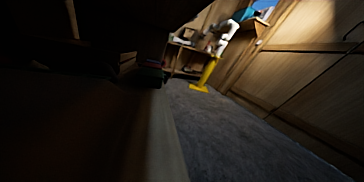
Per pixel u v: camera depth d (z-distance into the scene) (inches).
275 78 43.80
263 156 25.89
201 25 75.66
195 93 59.95
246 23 52.47
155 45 26.53
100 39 22.95
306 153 31.06
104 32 22.34
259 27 50.08
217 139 27.84
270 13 46.69
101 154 4.11
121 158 4.27
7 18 11.47
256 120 44.69
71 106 4.65
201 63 96.51
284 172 22.85
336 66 30.04
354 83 26.90
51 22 17.10
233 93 62.92
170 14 13.91
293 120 35.64
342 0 31.45
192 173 18.20
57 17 17.91
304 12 39.29
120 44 24.50
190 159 20.60
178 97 48.65
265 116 44.41
